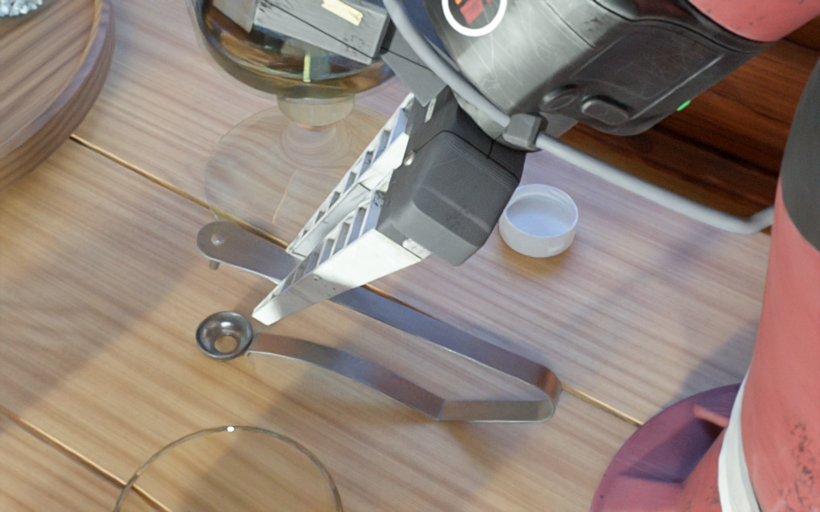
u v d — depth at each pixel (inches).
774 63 37.33
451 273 21.94
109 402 19.62
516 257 22.30
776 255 10.61
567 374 20.40
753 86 37.93
